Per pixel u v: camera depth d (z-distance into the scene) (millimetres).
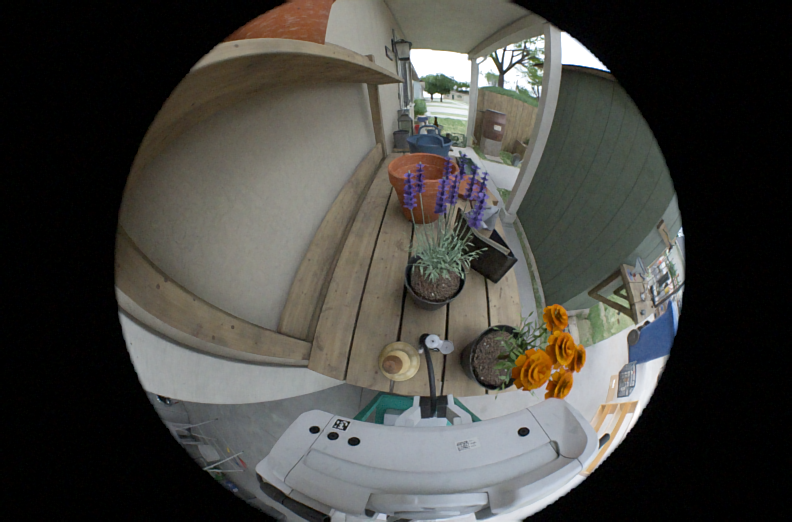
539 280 1205
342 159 507
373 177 706
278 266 302
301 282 306
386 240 454
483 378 186
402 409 660
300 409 771
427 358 136
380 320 337
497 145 2532
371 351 302
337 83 306
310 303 338
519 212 1607
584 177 534
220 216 146
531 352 93
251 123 136
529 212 1390
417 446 53
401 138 1059
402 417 88
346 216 489
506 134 2577
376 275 397
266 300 266
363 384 264
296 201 334
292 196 316
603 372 468
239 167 156
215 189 123
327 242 399
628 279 247
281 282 313
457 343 297
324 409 795
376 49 396
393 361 158
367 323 335
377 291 374
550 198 1004
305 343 291
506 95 1848
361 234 475
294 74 77
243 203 189
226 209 155
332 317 346
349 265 419
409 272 301
